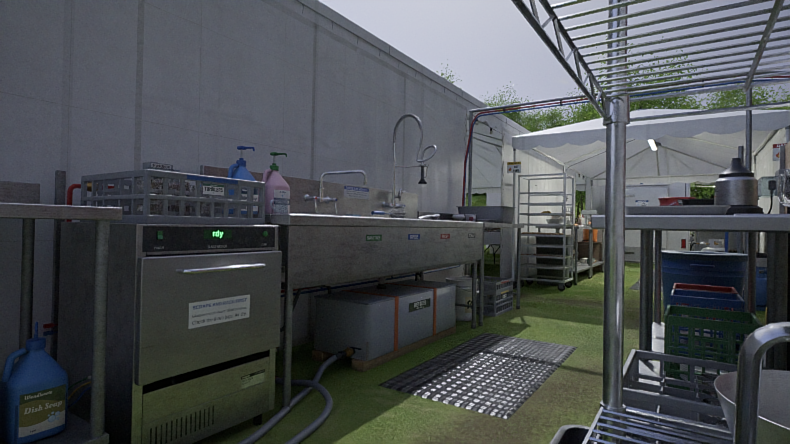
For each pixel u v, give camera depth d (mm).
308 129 3139
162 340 1487
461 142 5227
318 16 3221
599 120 6500
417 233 2908
